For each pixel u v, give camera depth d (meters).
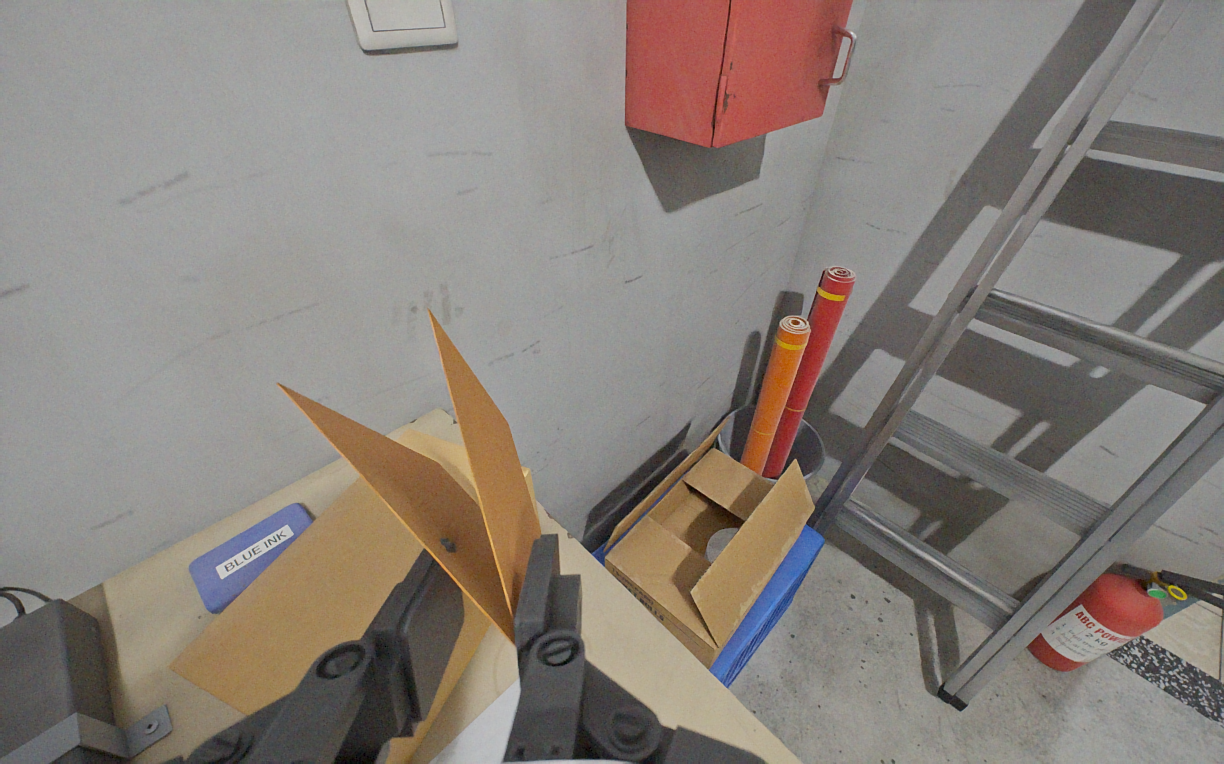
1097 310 0.829
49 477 0.372
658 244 0.773
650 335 0.891
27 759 0.293
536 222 0.581
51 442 0.363
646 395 0.995
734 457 1.459
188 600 0.415
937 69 0.830
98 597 0.416
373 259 0.465
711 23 0.467
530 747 0.082
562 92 0.521
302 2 0.342
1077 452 0.952
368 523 0.358
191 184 0.348
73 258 0.324
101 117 0.303
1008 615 0.879
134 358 0.373
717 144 0.524
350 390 0.516
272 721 0.094
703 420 1.293
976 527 1.184
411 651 0.111
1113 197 0.752
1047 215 0.818
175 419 0.413
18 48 0.270
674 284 0.864
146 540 0.444
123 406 0.383
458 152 0.473
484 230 0.536
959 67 0.809
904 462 1.243
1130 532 0.732
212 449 0.446
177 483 0.439
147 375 0.384
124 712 0.353
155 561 0.441
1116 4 0.663
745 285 1.071
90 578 0.427
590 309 0.733
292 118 0.370
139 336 0.369
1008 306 0.780
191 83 0.323
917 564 0.984
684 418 1.195
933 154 0.891
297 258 0.419
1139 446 0.877
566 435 0.856
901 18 0.833
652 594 0.779
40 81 0.280
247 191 0.372
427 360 0.567
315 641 0.295
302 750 0.082
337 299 0.460
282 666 0.284
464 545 0.162
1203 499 0.847
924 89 0.856
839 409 1.310
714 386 1.231
